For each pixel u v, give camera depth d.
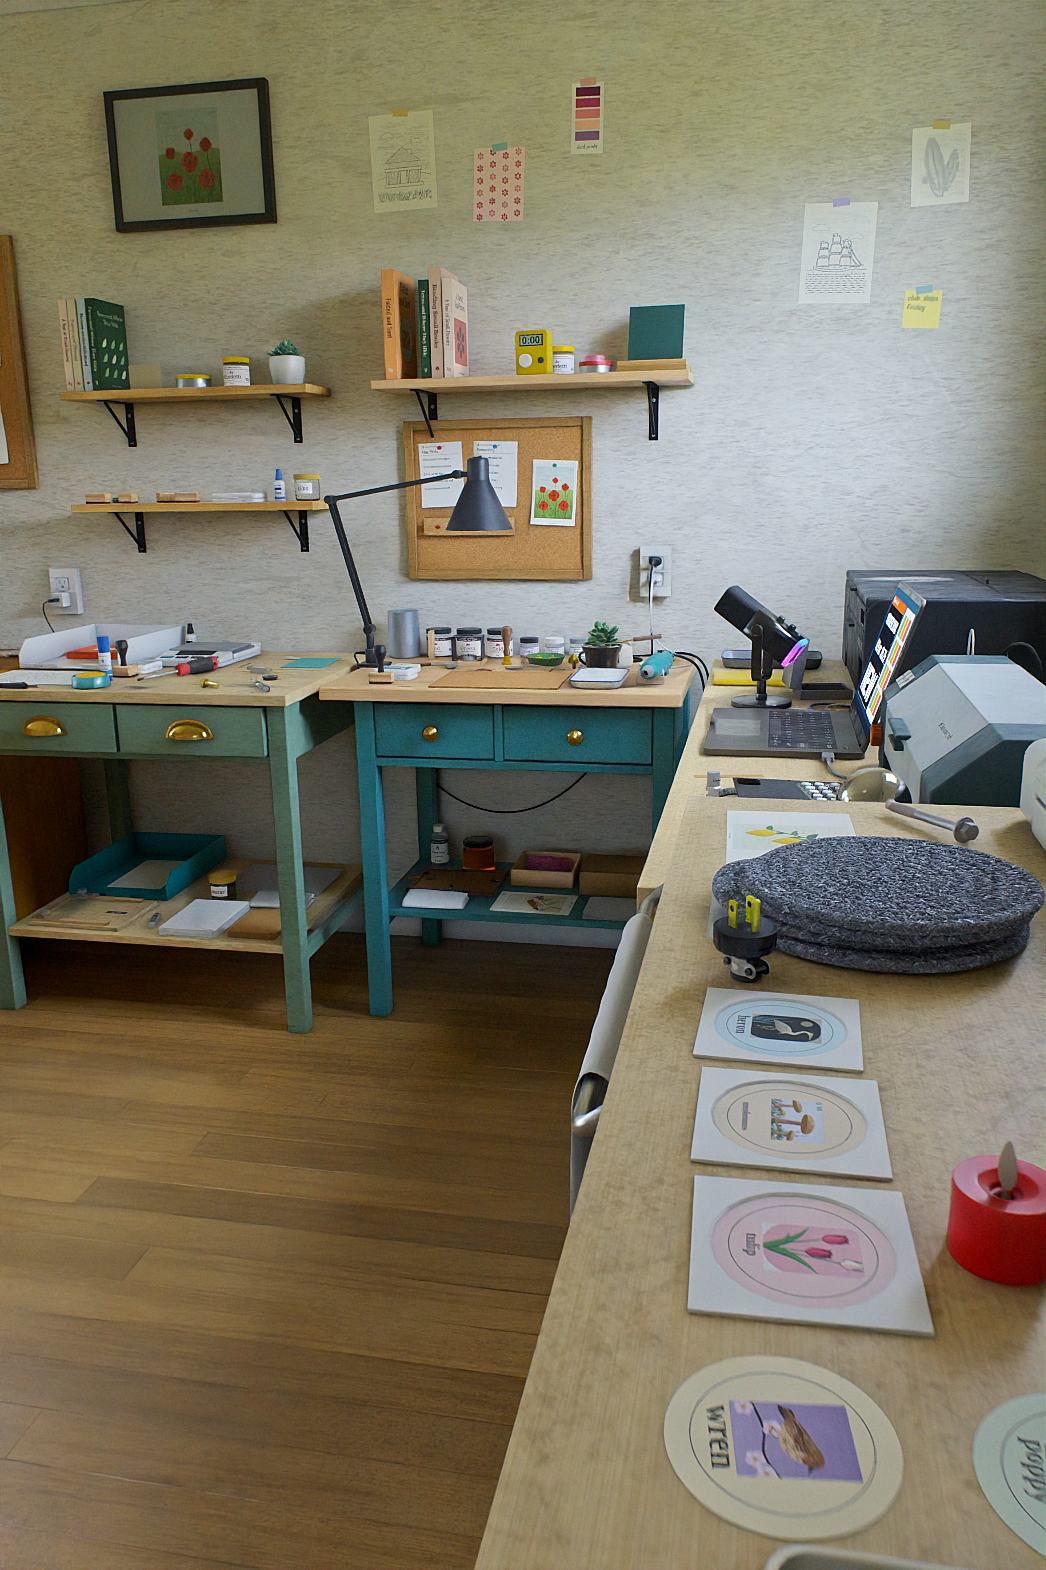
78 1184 2.040
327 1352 1.636
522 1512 0.333
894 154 2.480
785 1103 0.547
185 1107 2.287
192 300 2.853
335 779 3.078
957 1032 0.615
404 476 2.851
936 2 2.400
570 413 2.738
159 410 2.935
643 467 2.734
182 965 2.963
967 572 2.359
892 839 0.831
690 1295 0.418
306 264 2.778
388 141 2.675
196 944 2.588
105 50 2.754
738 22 2.480
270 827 3.149
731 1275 0.430
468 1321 1.692
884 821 0.990
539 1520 0.331
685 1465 0.348
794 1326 0.404
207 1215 1.947
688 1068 0.582
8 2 2.761
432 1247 1.856
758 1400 0.372
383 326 2.613
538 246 2.665
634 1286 0.426
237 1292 1.761
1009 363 2.530
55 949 3.080
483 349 2.743
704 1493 0.338
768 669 2.043
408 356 2.707
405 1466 1.445
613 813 2.948
